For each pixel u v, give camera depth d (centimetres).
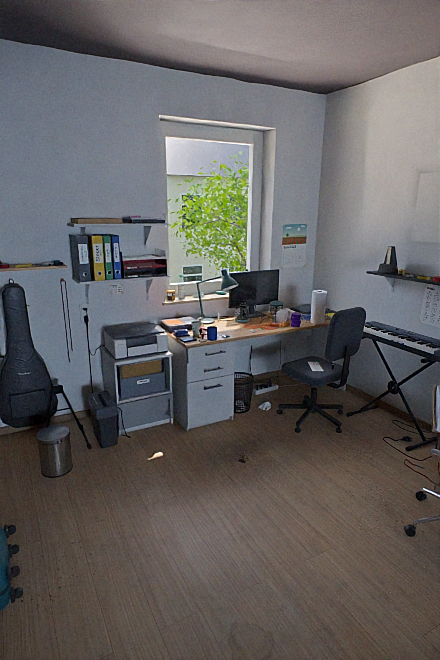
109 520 236.8
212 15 231.3
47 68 280.3
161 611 183.5
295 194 398.3
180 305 371.3
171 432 330.5
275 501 252.9
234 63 306.3
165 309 365.5
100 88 298.1
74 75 288.6
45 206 300.8
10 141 281.0
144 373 326.1
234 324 363.3
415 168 316.6
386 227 346.4
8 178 285.8
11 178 286.6
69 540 222.5
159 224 312.8
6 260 297.9
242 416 356.7
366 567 206.7
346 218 383.8
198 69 319.7
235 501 252.7
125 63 301.5
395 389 326.6
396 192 333.8
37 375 312.8
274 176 382.6
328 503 251.5
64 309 325.3
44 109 285.4
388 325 341.9
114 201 322.2
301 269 425.0
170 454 300.8
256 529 230.7
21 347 302.3
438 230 306.7
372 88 341.3
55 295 319.5
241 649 168.0
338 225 393.7
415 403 343.6
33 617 180.7
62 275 318.2
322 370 332.3
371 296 369.7
